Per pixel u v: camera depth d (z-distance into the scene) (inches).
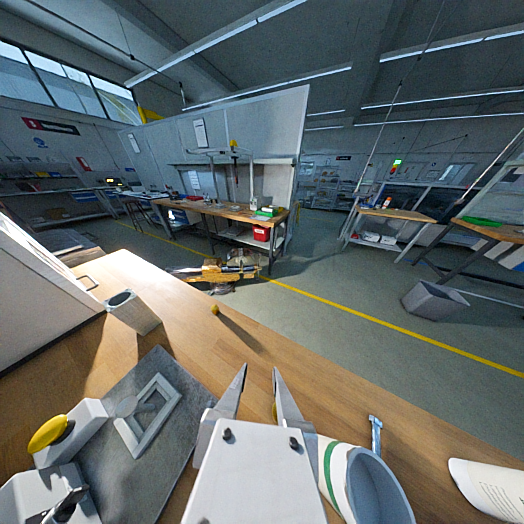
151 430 9.29
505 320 54.36
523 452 27.33
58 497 6.51
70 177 121.10
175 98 186.46
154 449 8.96
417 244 107.76
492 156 198.41
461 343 46.29
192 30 100.46
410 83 150.43
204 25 96.79
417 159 234.88
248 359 14.23
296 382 12.75
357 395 12.08
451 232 145.14
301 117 50.77
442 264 89.46
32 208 115.28
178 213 86.73
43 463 7.53
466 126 195.24
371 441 9.94
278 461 2.59
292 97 48.94
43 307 13.29
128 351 14.47
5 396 11.14
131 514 7.14
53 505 6.18
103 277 24.24
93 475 8.04
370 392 12.27
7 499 5.61
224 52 119.60
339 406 11.47
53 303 13.81
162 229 128.52
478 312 57.44
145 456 8.71
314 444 3.39
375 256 95.84
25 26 90.93
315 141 286.45
